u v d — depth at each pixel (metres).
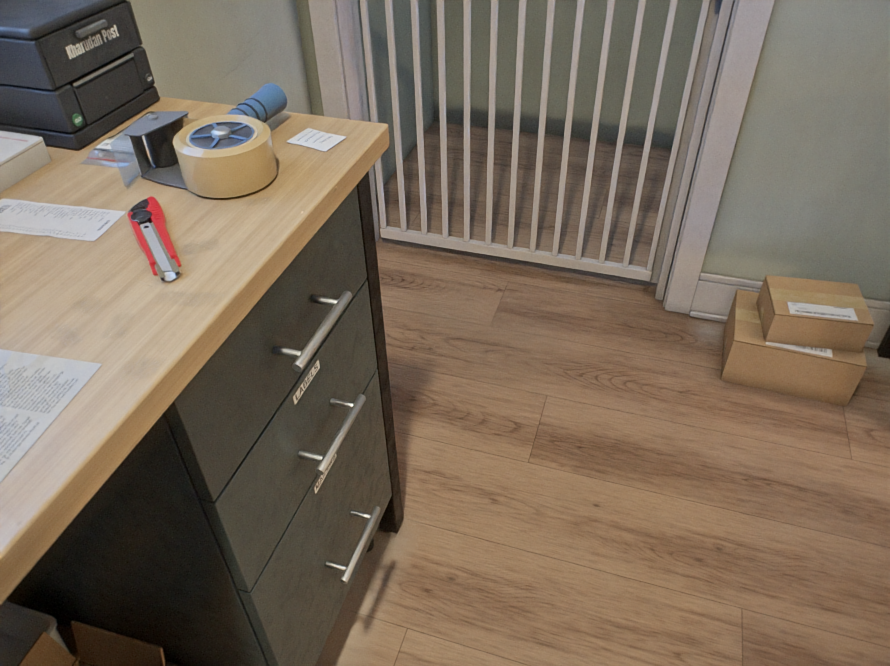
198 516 0.729
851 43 1.467
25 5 0.830
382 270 2.190
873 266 1.759
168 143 0.791
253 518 0.792
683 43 2.556
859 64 1.487
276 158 0.828
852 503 1.497
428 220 2.418
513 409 1.723
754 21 1.482
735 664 1.239
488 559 1.406
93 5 0.835
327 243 0.848
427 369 1.838
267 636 0.892
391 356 1.879
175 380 0.560
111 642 0.934
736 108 1.604
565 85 2.786
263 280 0.665
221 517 0.722
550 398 1.750
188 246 0.683
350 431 1.048
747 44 1.514
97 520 0.817
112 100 0.885
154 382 0.537
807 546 1.418
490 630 1.293
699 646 1.265
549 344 1.908
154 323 0.592
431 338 1.934
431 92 2.955
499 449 1.625
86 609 1.039
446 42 2.823
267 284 0.674
